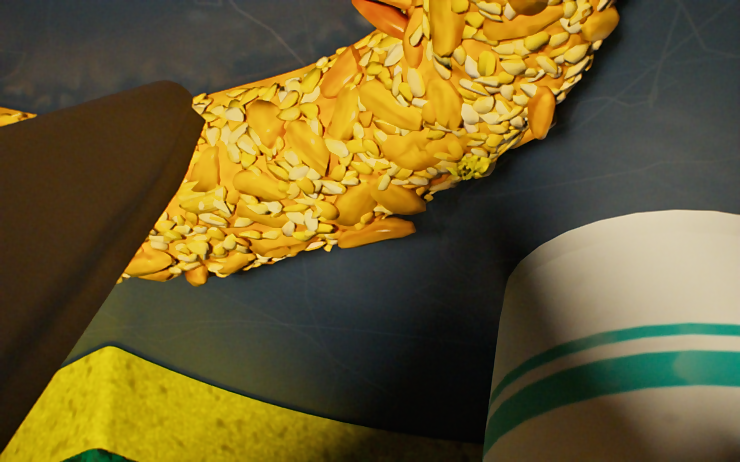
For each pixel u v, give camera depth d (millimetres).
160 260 199
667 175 208
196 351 255
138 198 59
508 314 226
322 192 188
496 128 173
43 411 259
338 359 257
